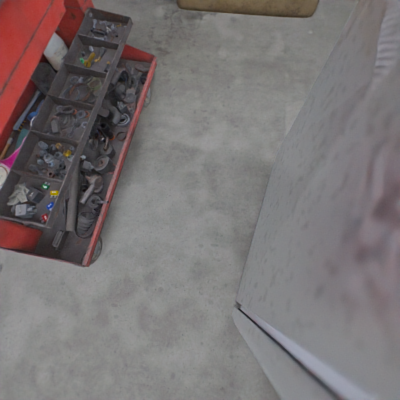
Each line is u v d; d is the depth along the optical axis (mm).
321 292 237
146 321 865
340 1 1335
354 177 245
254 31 1283
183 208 991
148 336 850
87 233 825
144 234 962
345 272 206
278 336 369
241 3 1259
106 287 904
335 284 216
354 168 251
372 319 157
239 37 1272
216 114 1128
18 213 628
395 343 134
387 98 229
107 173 880
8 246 702
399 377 125
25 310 887
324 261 252
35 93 1002
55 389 808
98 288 904
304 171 453
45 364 832
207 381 804
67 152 692
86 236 816
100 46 832
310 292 262
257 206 985
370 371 145
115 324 864
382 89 245
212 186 1017
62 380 816
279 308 348
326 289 229
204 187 1017
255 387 795
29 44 482
